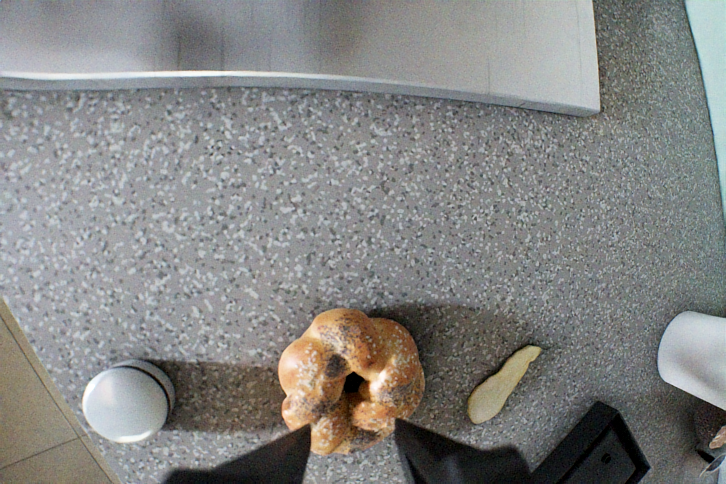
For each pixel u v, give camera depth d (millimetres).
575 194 247
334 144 183
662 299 302
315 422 168
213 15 137
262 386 181
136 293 153
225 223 167
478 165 216
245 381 178
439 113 203
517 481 75
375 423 180
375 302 201
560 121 236
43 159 130
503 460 79
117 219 146
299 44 154
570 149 242
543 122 231
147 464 160
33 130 127
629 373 296
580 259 256
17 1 109
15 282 130
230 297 171
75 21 116
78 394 144
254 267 174
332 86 173
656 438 331
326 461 199
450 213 212
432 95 195
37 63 113
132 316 153
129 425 138
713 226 327
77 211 138
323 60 159
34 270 133
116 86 135
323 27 157
